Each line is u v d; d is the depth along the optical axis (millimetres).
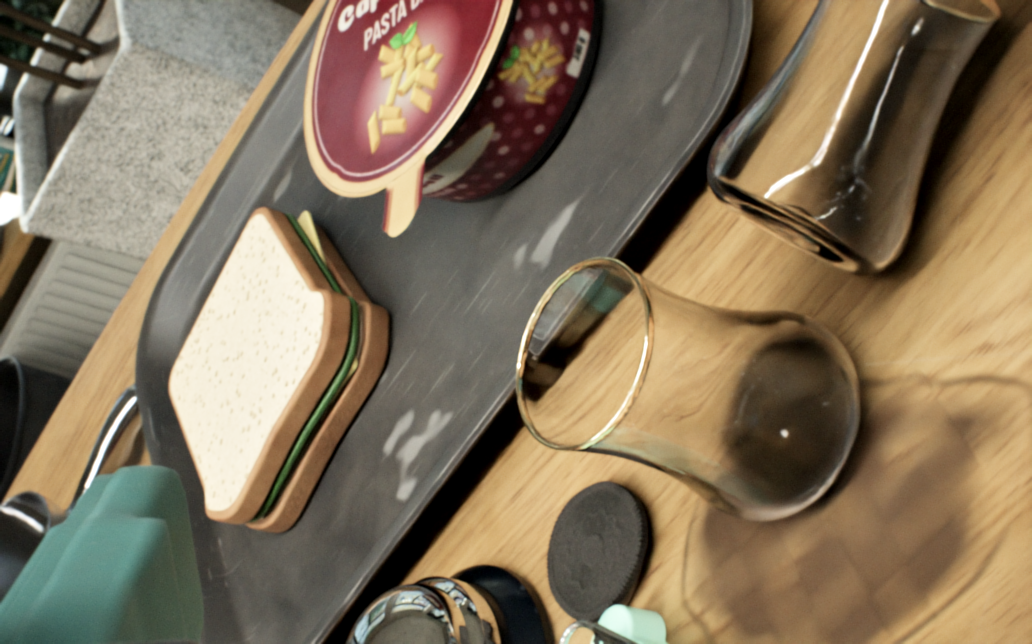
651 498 494
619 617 468
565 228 559
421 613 507
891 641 404
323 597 628
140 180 2182
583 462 525
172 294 794
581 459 526
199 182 843
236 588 687
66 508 886
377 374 629
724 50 488
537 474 543
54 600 162
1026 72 411
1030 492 380
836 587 423
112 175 2158
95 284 2769
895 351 428
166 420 765
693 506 478
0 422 2833
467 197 593
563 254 556
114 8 2242
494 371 572
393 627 508
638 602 486
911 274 430
